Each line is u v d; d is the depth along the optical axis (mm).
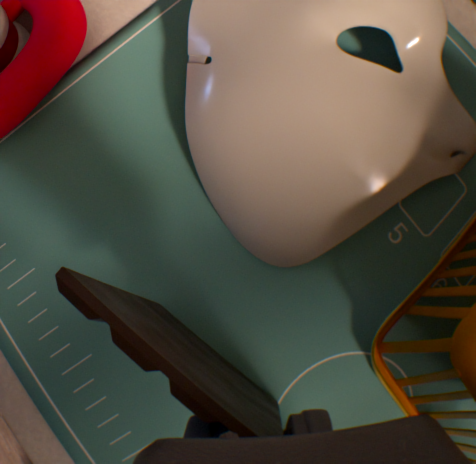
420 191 210
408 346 158
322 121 198
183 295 231
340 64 201
